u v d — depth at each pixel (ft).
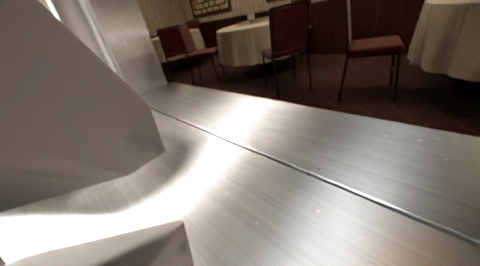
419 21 5.897
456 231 0.687
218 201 1.006
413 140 1.086
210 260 0.773
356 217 0.806
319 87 8.498
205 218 0.936
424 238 0.699
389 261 0.663
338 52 12.152
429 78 7.329
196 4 18.638
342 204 0.865
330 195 0.913
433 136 1.083
